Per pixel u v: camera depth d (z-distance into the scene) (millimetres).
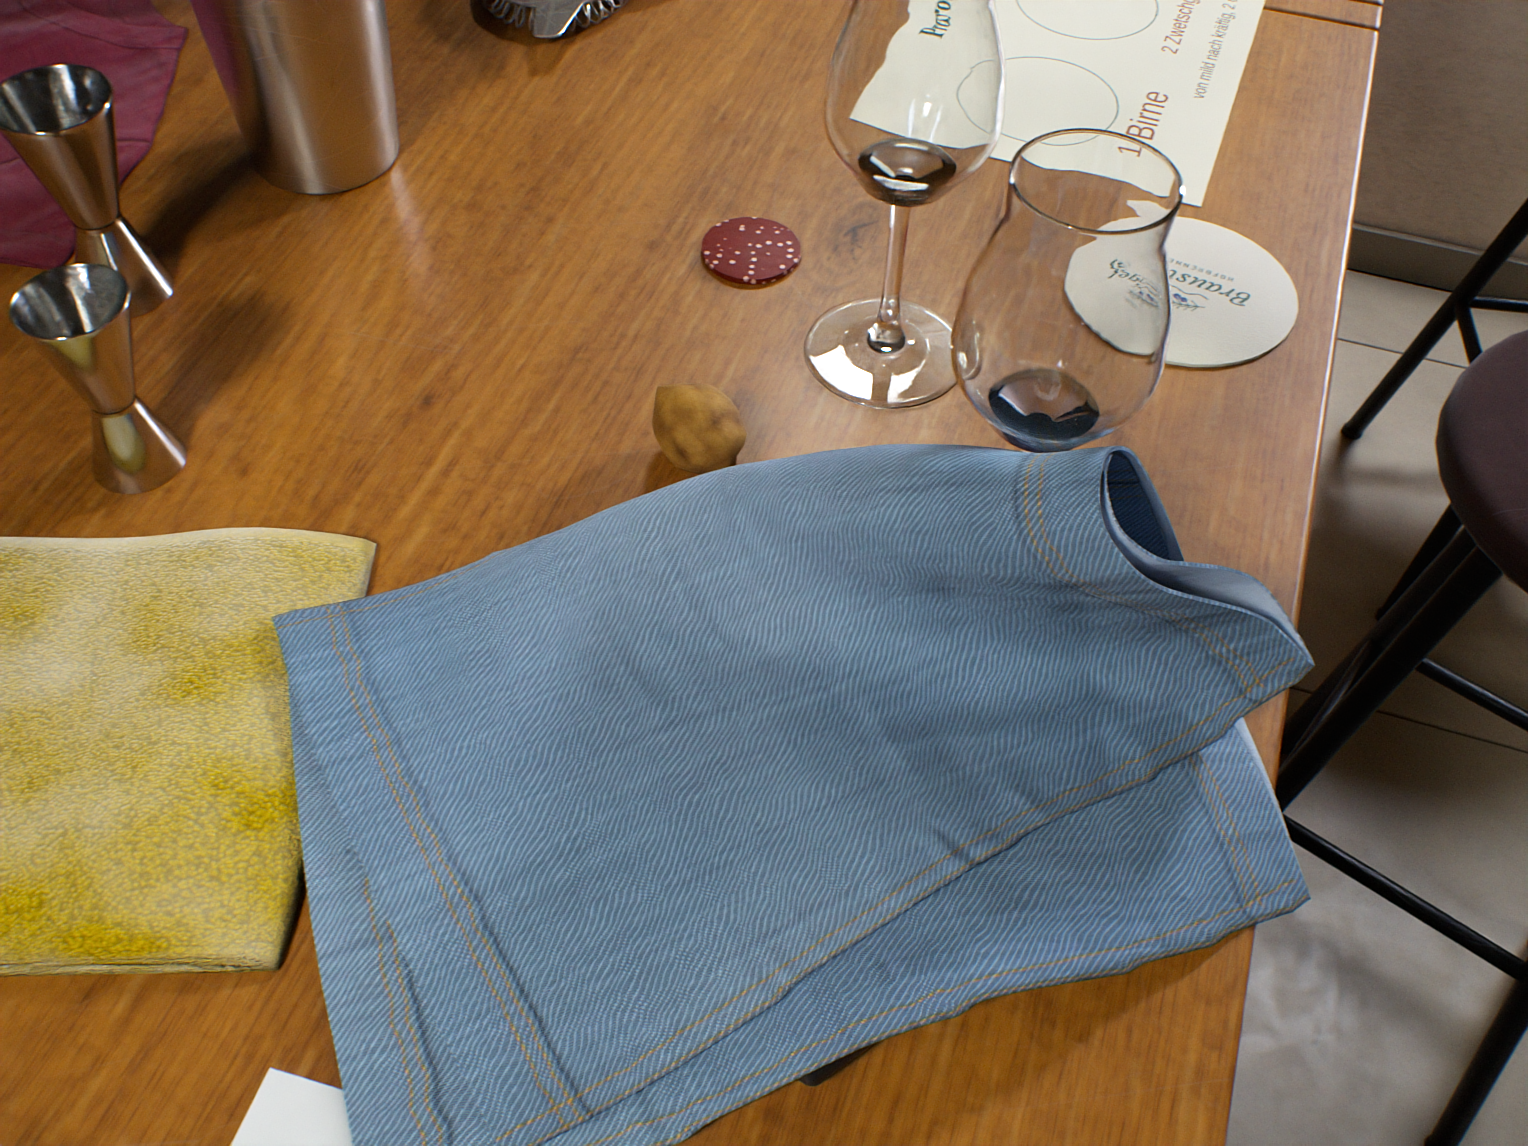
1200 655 454
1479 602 1698
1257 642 442
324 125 613
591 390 569
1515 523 901
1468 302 1640
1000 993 396
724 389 571
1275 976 1403
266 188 645
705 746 455
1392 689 1080
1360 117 697
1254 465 552
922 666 481
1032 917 412
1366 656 1326
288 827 439
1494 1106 1329
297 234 625
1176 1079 404
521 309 598
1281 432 563
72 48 694
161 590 493
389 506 530
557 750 450
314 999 413
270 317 592
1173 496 541
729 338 590
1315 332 600
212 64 704
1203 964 425
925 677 479
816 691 476
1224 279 617
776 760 455
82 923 417
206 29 587
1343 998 1391
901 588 468
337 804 439
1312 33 743
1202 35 738
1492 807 1526
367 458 544
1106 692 466
